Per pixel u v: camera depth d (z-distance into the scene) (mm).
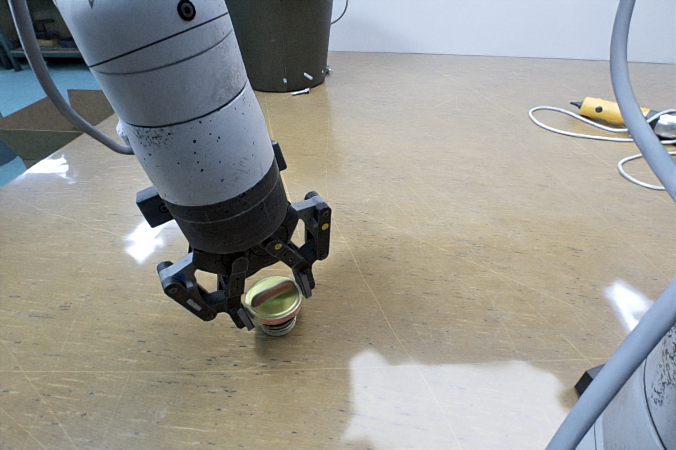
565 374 322
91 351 341
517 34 1120
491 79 975
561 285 404
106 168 611
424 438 282
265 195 227
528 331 358
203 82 169
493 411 298
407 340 351
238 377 322
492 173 593
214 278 415
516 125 741
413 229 482
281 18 777
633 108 125
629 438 124
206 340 351
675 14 1036
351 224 490
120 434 284
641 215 504
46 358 335
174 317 372
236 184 207
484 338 352
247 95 196
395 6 1114
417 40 1165
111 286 405
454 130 722
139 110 169
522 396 307
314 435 284
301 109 810
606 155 641
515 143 677
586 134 709
